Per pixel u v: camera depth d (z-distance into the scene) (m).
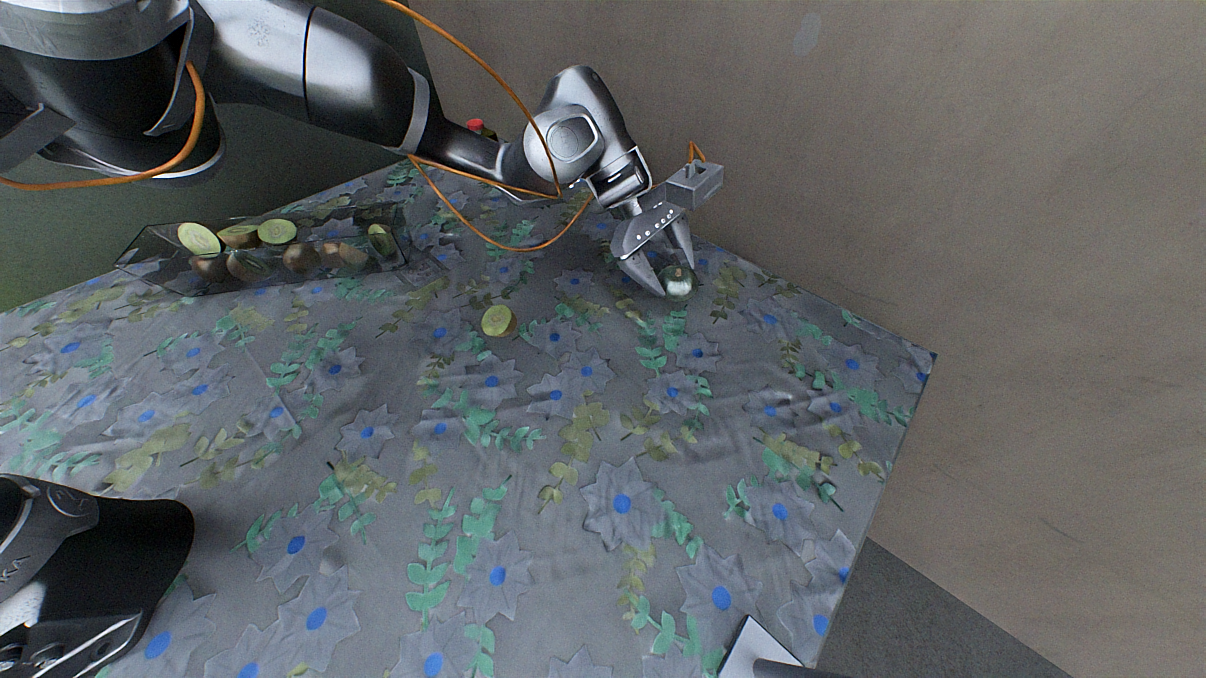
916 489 0.959
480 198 0.853
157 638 0.365
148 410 0.514
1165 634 0.773
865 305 0.747
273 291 0.659
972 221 0.563
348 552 0.411
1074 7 0.403
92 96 0.271
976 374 0.694
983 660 1.036
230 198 0.975
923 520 1.011
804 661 0.359
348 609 0.380
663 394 0.539
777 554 0.415
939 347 0.706
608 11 0.718
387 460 0.475
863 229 0.665
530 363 0.570
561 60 0.852
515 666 0.354
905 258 0.651
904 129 0.548
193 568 0.401
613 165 0.534
